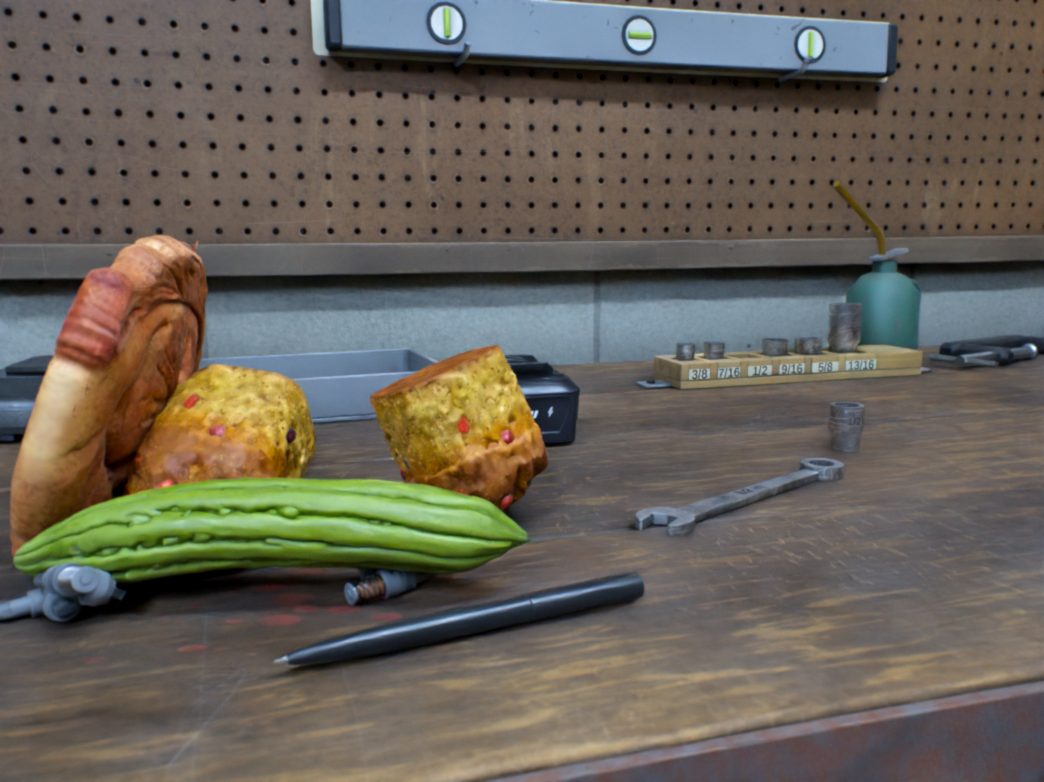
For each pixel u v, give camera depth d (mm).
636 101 952
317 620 348
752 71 969
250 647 326
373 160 883
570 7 889
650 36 912
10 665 315
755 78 987
